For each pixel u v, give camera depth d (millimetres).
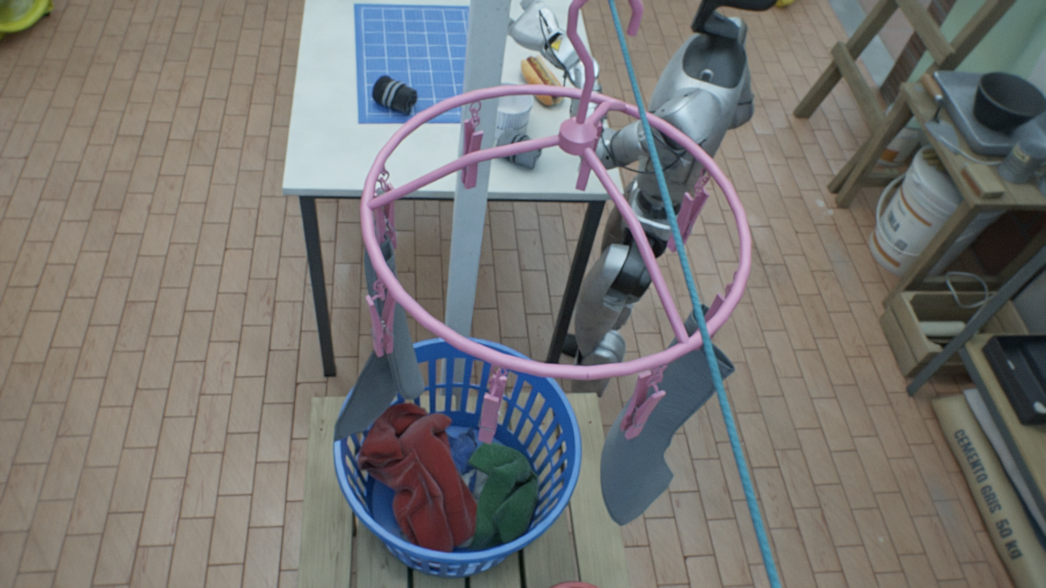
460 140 1248
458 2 2032
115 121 2688
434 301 2385
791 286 2596
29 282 2255
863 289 2627
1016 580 2012
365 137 1684
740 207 624
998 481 2106
